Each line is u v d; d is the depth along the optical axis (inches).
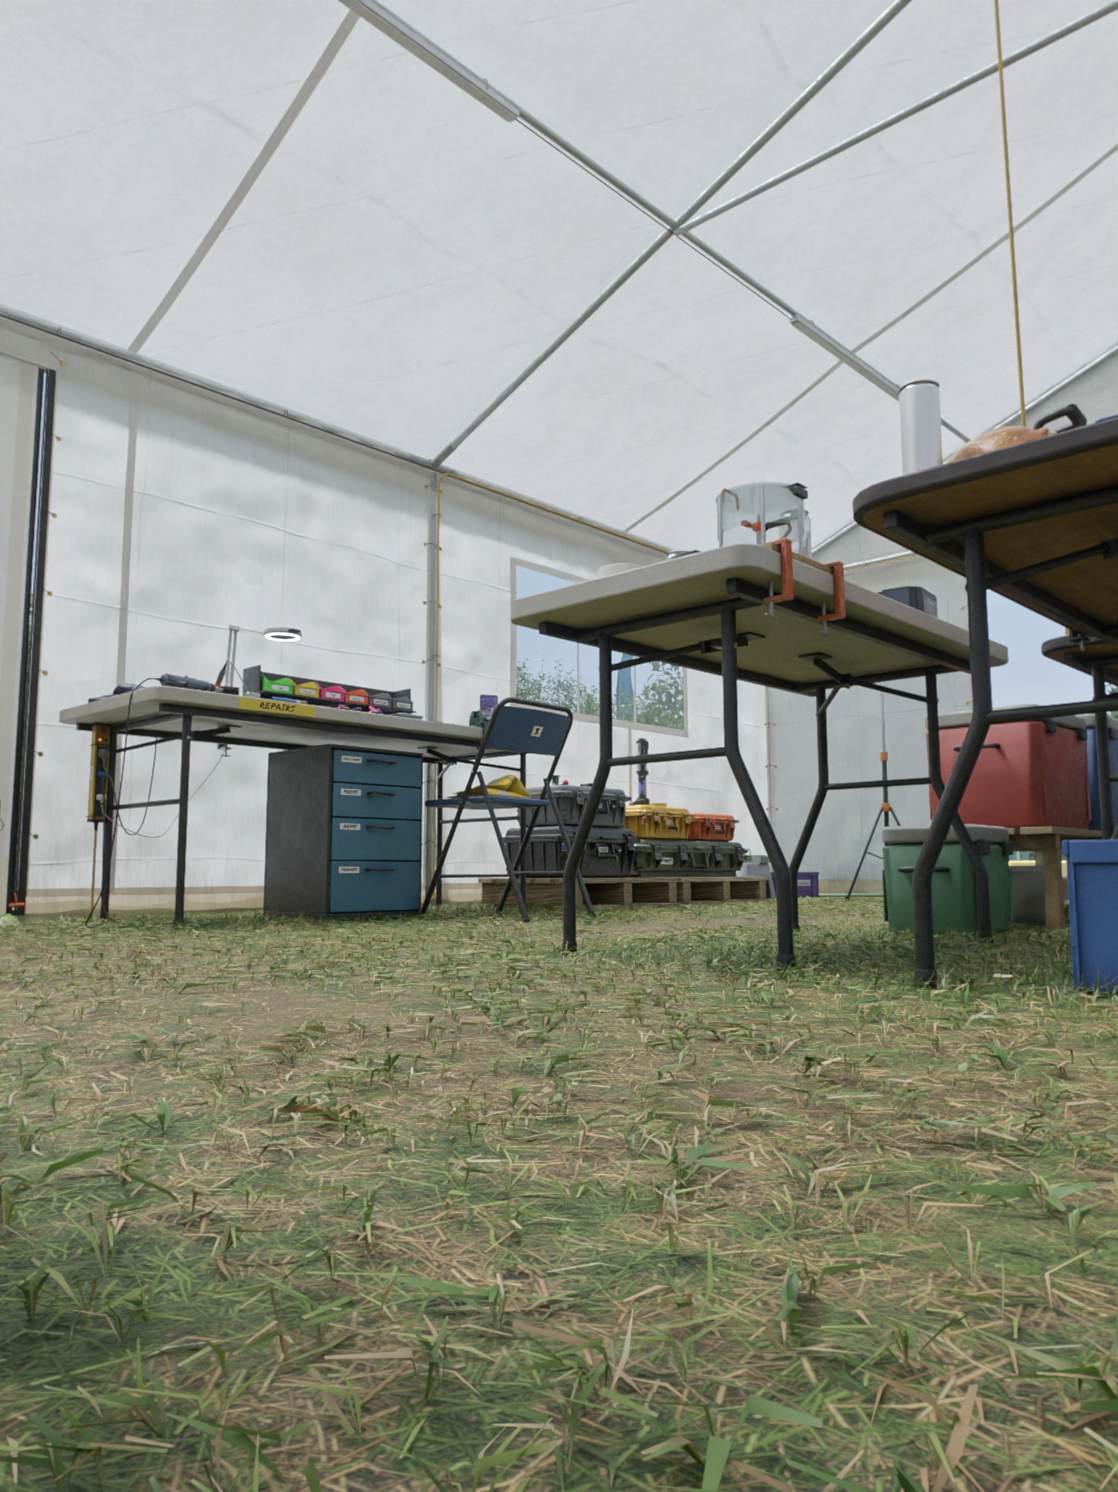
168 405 163.49
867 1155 25.72
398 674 192.25
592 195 158.39
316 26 125.10
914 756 254.36
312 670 178.50
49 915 144.02
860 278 190.16
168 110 128.88
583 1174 24.16
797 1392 14.05
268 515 174.85
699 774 258.40
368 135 139.12
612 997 57.94
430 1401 13.83
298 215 146.80
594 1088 33.71
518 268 166.86
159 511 160.85
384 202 148.86
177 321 157.94
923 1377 14.46
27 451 147.22
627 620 85.78
